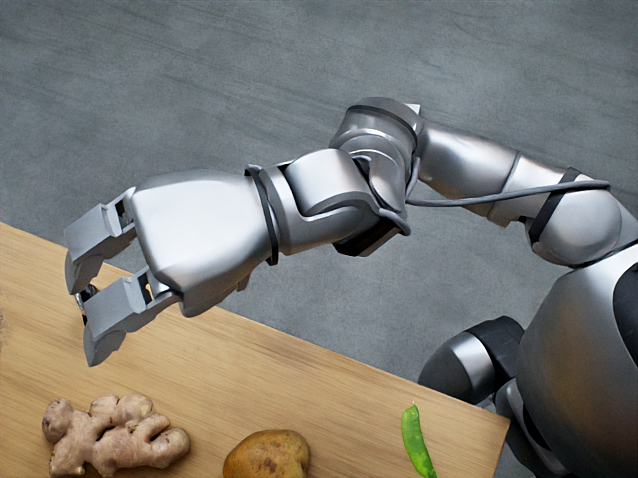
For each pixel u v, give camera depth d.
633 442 0.588
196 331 0.815
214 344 0.809
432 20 2.060
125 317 0.440
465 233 1.819
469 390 1.001
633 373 0.572
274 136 1.933
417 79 1.988
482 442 0.763
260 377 0.794
